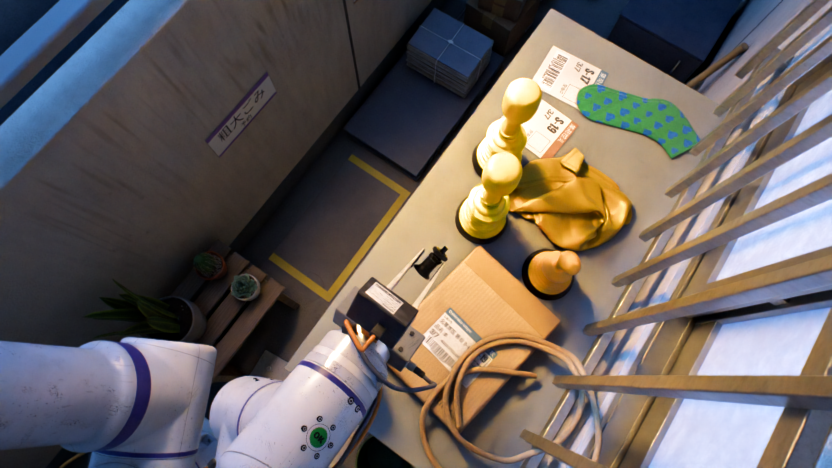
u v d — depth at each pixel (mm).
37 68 889
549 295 922
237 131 1481
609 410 779
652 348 805
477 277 918
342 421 562
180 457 816
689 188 901
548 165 986
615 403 782
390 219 2028
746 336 677
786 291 420
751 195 819
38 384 620
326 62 1699
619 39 1915
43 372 632
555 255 877
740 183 659
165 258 1547
